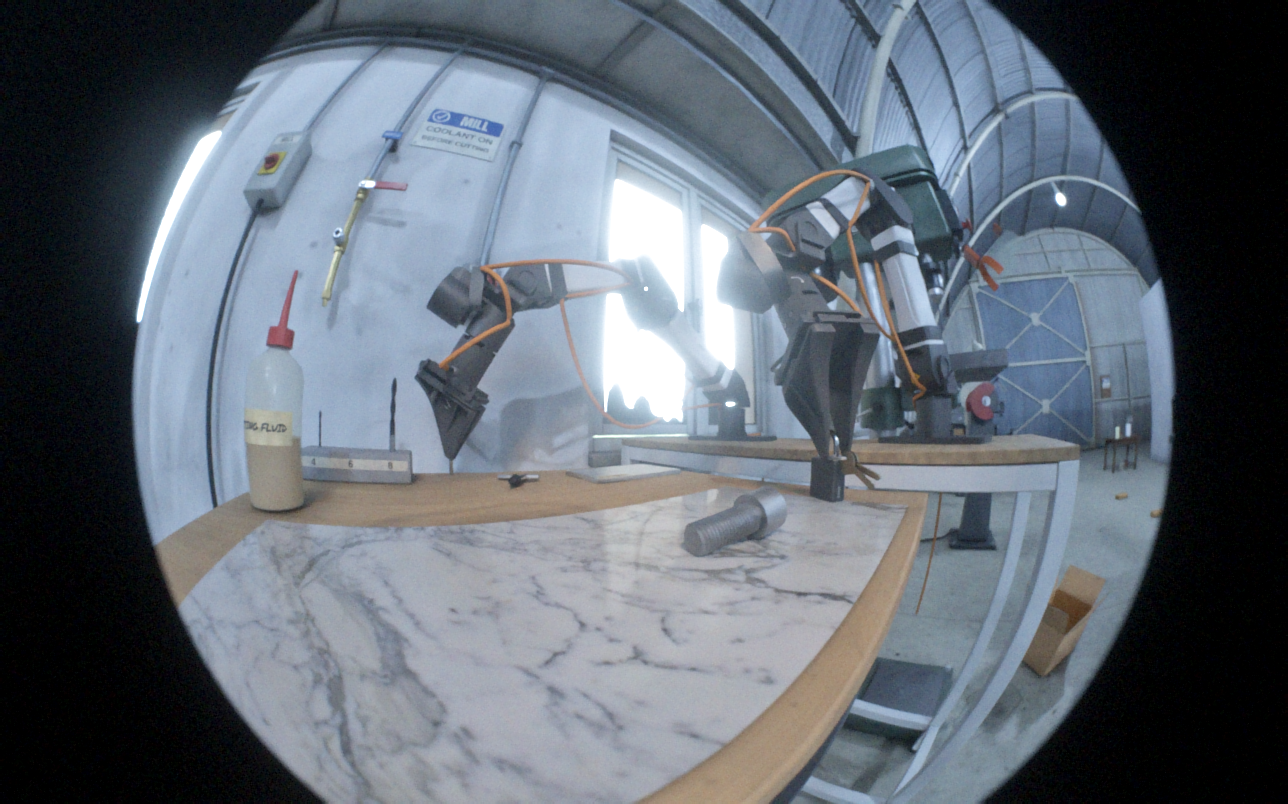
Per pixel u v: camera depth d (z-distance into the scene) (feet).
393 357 1.648
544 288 1.396
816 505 0.836
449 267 1.891
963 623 2.196
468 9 1.083
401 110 1.379
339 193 1.220
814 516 0.731
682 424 3.555
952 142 5.658
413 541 0.468
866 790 0.619
